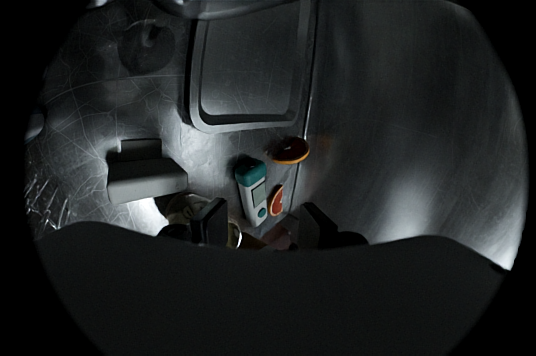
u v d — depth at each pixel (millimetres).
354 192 351
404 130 237
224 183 227
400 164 262
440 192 210
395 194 285
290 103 279
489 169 112
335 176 371
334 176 373
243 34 144
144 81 92
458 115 146
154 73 96
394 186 282
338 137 336
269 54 192
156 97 108
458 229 182
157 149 126
